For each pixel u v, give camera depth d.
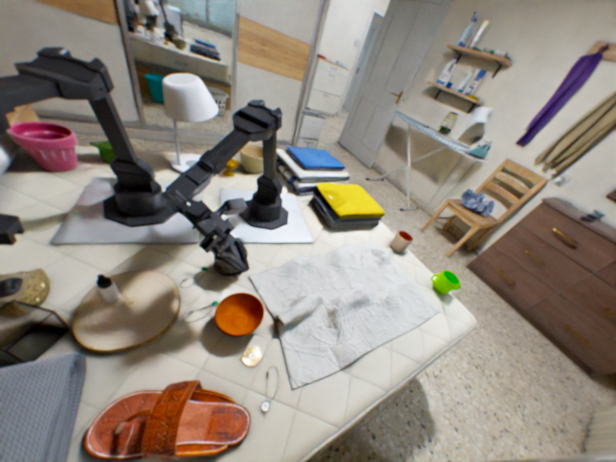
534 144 2.039
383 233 1.151
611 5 1.609
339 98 5.228
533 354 1.663
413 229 2.516
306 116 2.733
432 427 1.083
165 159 1.027
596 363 1.613
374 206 1.105
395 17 2.850
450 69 2.461
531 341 1.761
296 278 0.748
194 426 0.414
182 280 0.624
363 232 1.099
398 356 0.666
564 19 1.795
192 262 0.681
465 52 2.263
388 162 3.376
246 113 0.567
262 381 0.513
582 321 1.642
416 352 0.696
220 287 0.650
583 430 1.329
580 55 1.754
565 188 1.918
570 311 1.686
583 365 1.691
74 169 0.808
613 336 1.533
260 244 0.824
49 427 0.323
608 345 1.555
